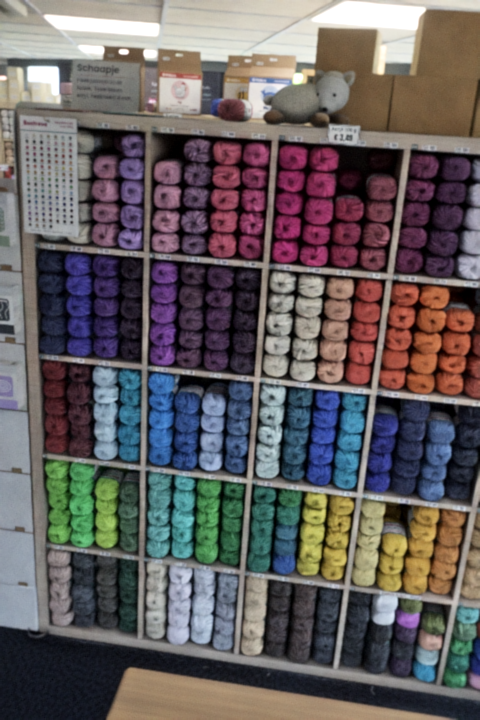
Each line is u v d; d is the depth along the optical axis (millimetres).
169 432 2229
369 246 1972
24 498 2365
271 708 381
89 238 2066
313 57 5104
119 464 2270
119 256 2105
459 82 1950
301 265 1979
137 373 2164
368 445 2122
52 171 1967
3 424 2281
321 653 2412
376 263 1948
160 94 3153
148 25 3680
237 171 1929
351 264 1958
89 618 2512
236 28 3637
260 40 4161
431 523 2178
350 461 2151
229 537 2309
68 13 3470
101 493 2322
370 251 1944
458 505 2145
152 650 2500
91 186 2028
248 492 2236
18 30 4502
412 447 2098
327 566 2300
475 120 1975
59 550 2428
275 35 3793
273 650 2441
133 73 2097
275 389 2103
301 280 1989
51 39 5009
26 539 2420
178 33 4066
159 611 2458
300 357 2068
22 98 4380
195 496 2311
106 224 2032
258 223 1957
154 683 392
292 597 2632
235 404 2138
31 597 2502
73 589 2456
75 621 2521
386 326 2057
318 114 1862
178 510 2323
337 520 2227
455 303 2047
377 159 2032
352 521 2255
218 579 2372
